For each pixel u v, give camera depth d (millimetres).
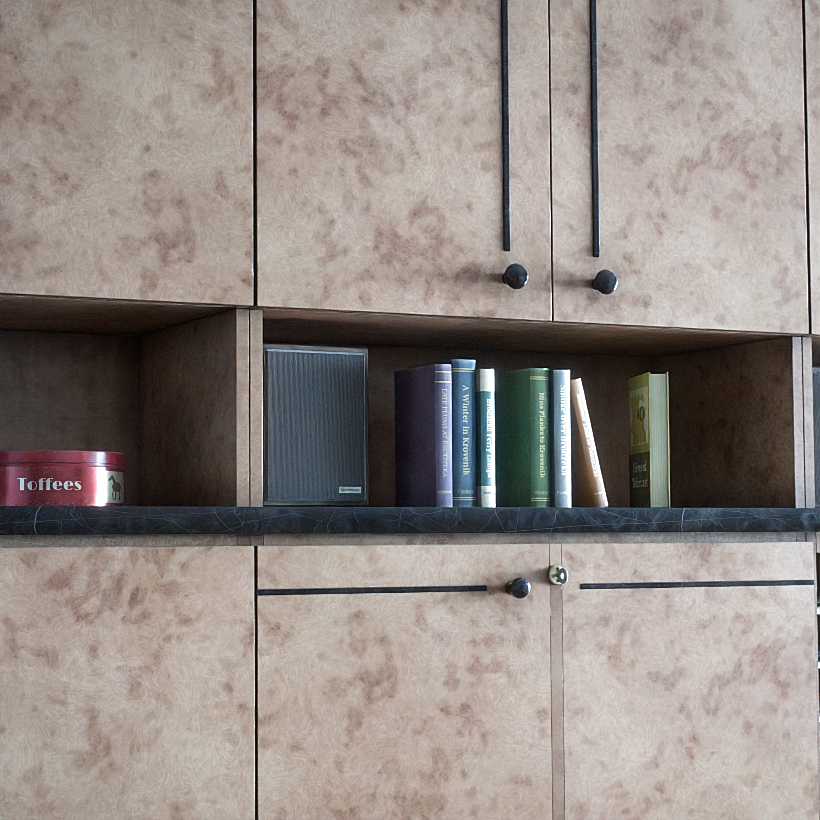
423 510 2706
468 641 2738
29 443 2890
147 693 2528
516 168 2819
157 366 2900
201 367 2744
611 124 2895
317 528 2633
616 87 2903
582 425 2908
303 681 2625
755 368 3122
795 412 3037
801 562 3000
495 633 2758
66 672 2483
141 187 2566
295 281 2655
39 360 2904
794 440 3033
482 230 2788
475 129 2793
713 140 2975
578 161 2866
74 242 2522
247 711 2587
